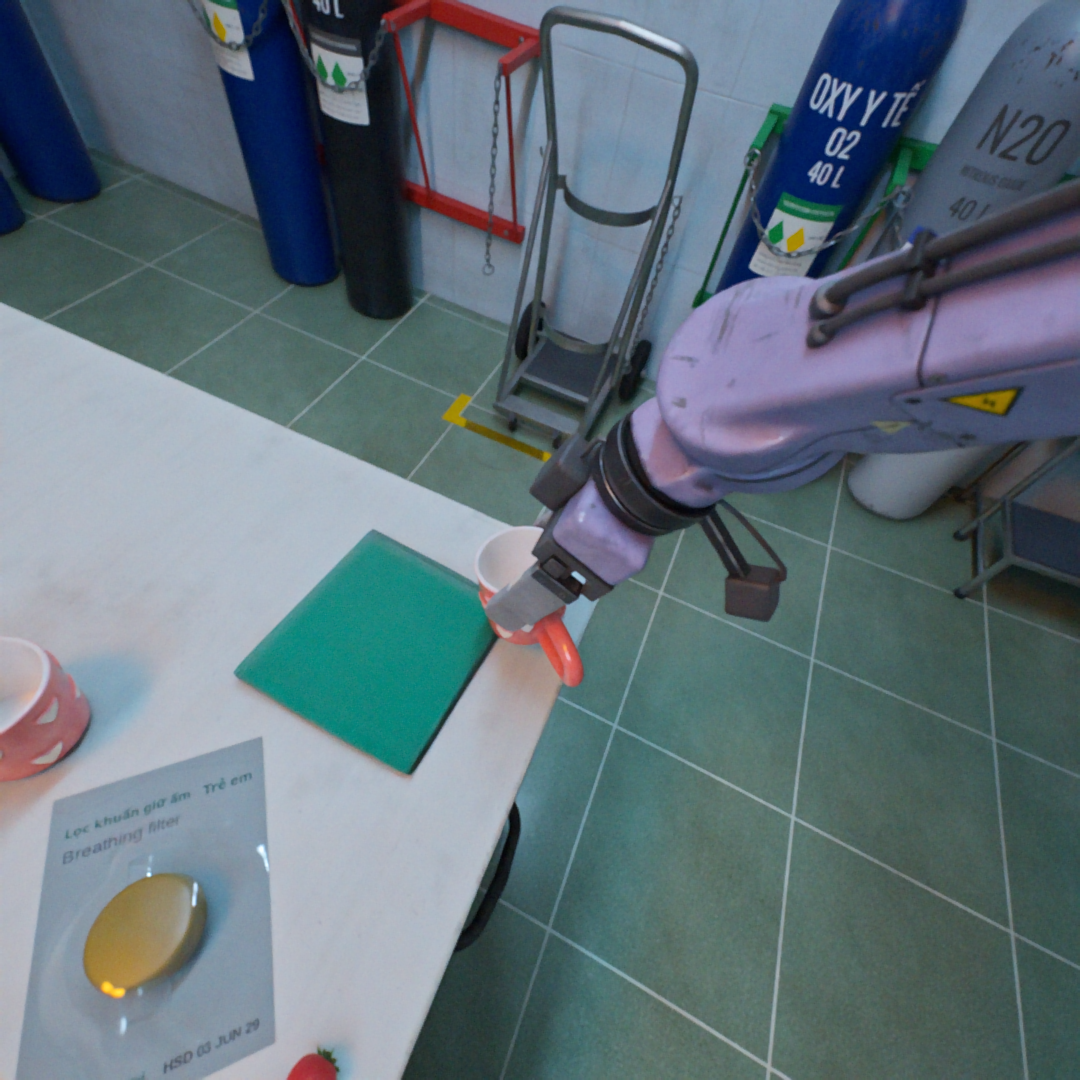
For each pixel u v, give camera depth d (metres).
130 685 0.441
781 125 1.520
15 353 0.613
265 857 0.388
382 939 0.372
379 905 0.381
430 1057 1.042
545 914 1.167
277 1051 0.342
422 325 2.197
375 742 0.424
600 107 1.678
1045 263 0.170
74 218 2.256
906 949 1.224
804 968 1.180
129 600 0.478
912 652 1.621
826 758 1.418
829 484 1.964
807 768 1.398
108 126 2.432
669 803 1.310
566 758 1.334
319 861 0.390
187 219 2.359
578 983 1.117
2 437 0.554
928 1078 1.121
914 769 1.434
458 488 1.760
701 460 0.271
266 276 2.231
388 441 1.836
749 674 1.517
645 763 1.351
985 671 1.616
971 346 0.177
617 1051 1.075
